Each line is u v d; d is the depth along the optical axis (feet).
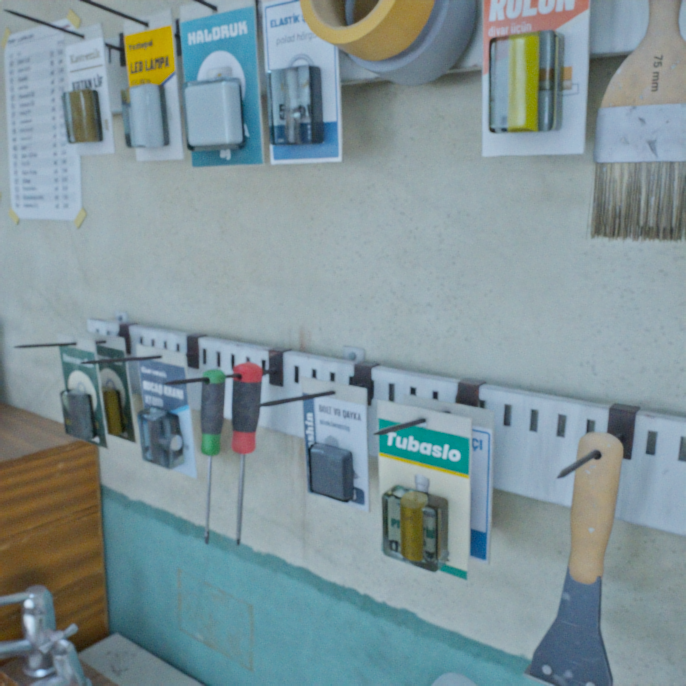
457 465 1.831
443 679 2.401
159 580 3.415
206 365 2.779
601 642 1.693
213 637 3.222
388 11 1.616
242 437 2.413
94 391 2.868
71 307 3.533
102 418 2.880
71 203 3.399
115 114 3.106
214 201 2.805
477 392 2.063
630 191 1.477
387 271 2.358
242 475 2.461
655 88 1.420
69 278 3.507
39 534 3.329
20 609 3.289
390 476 1.978
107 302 3.339
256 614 3.015
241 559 3.020
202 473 3.093
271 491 2.846
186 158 2.868
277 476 2.813
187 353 2.781
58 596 3.462
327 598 2.745
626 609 2.023
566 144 1.690
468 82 2.086
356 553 2.620
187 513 3.200
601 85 1.859
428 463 1.887
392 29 1.674
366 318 2.438
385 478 1.991
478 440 1.942
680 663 1.948
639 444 1.810
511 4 1.685
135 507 3.445
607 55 1.743
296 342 2.649
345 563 2.661
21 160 3.622
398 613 2.540
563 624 1.742
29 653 3.024
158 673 3.365
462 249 2.179
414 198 2.255
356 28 1.671
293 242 2.587
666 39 1.399
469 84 2.085
